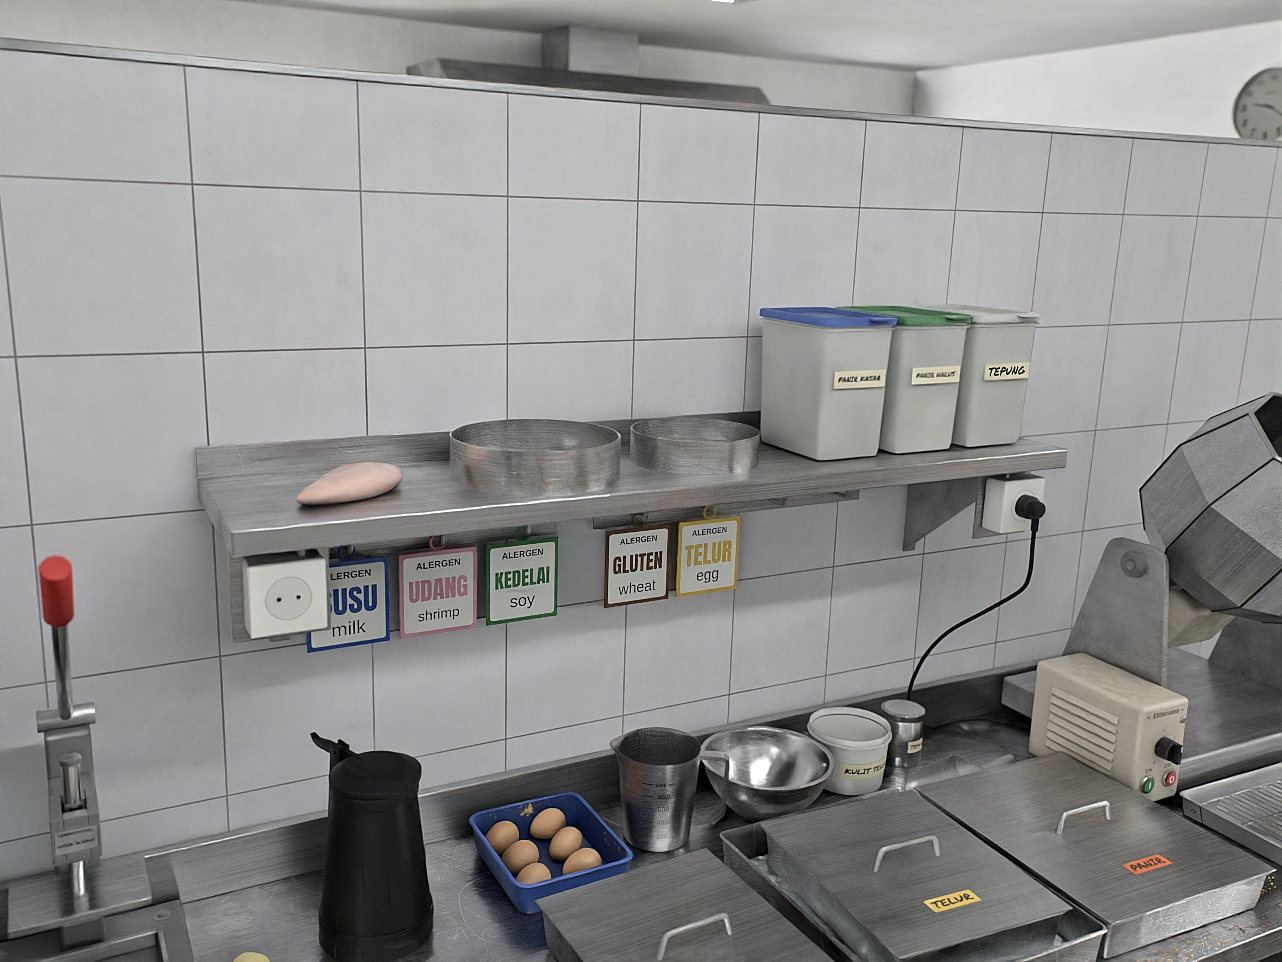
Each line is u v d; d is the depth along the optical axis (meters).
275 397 1.472
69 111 1.302
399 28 4.448
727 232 1.728
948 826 1.595
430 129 1.490
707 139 1.679
